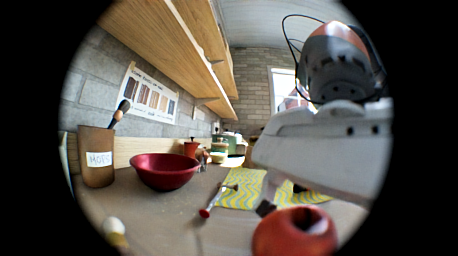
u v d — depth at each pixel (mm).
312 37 92
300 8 598
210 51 572
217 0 716
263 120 1440
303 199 128
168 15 115
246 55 1611
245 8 842
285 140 100
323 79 72
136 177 168
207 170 324
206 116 886
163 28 146
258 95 1493
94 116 120
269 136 126
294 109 101
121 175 147
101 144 91
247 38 1447
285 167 78
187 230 77
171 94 434
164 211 100
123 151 195
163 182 138
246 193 182
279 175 90
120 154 184
